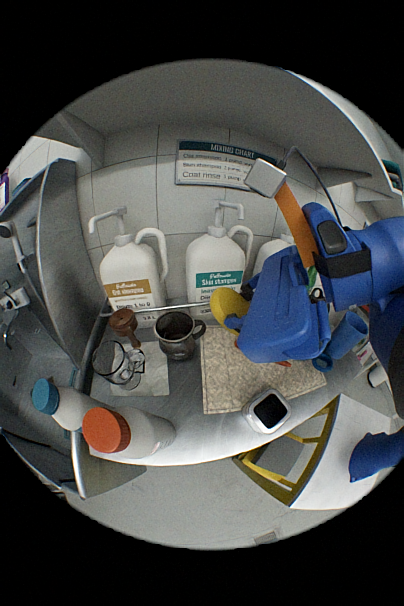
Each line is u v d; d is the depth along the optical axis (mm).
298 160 250
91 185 199
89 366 278
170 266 450
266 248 390
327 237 82
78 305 277
